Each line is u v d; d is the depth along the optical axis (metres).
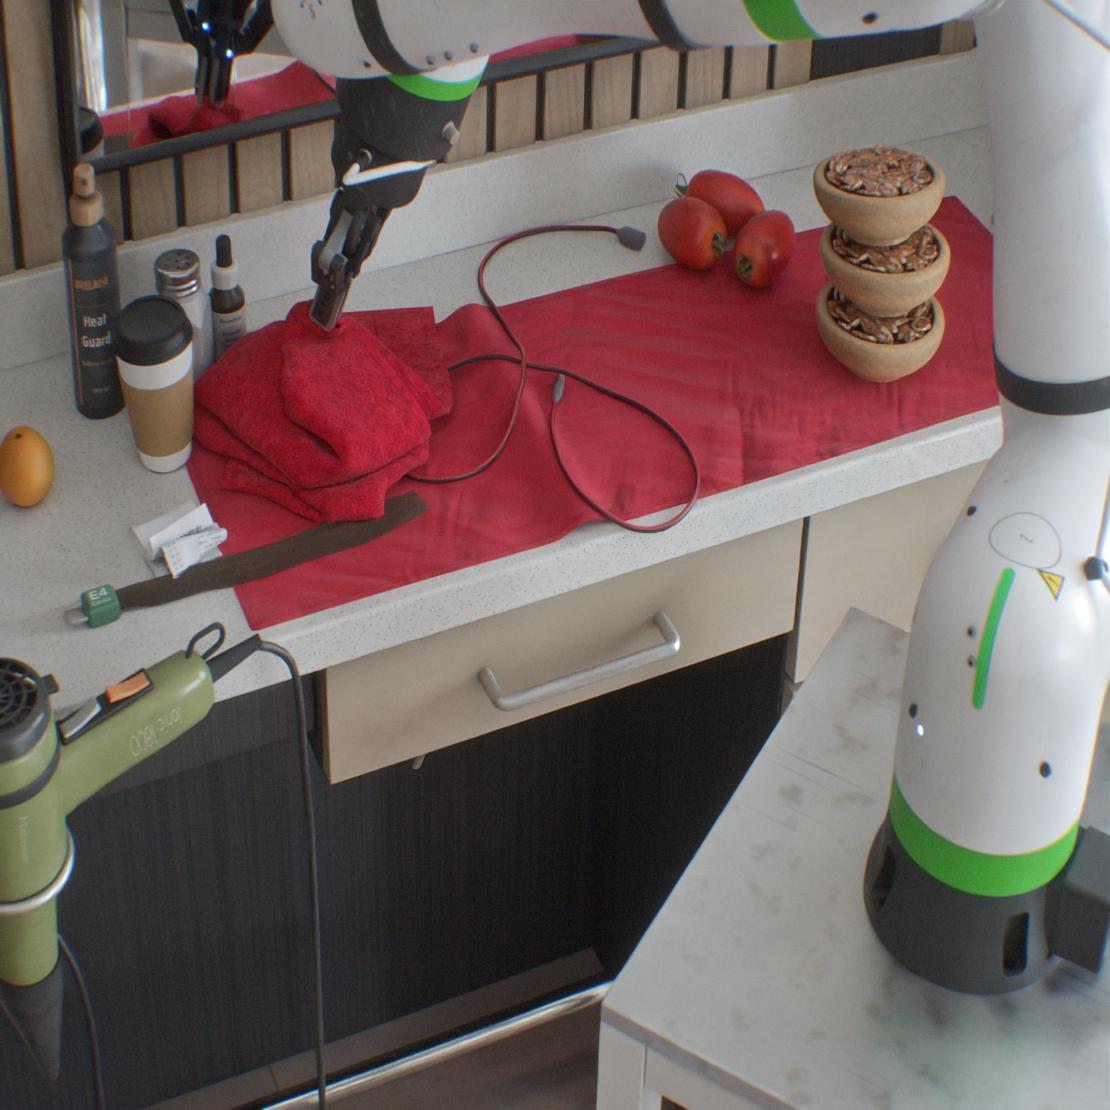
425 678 1.726
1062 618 1.341
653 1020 1.435
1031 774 1.375
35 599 1.647
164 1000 2.298
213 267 1.828
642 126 2.037
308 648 1.640
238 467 1.754
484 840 2.396
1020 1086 1.400
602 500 1.749
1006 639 1.334
